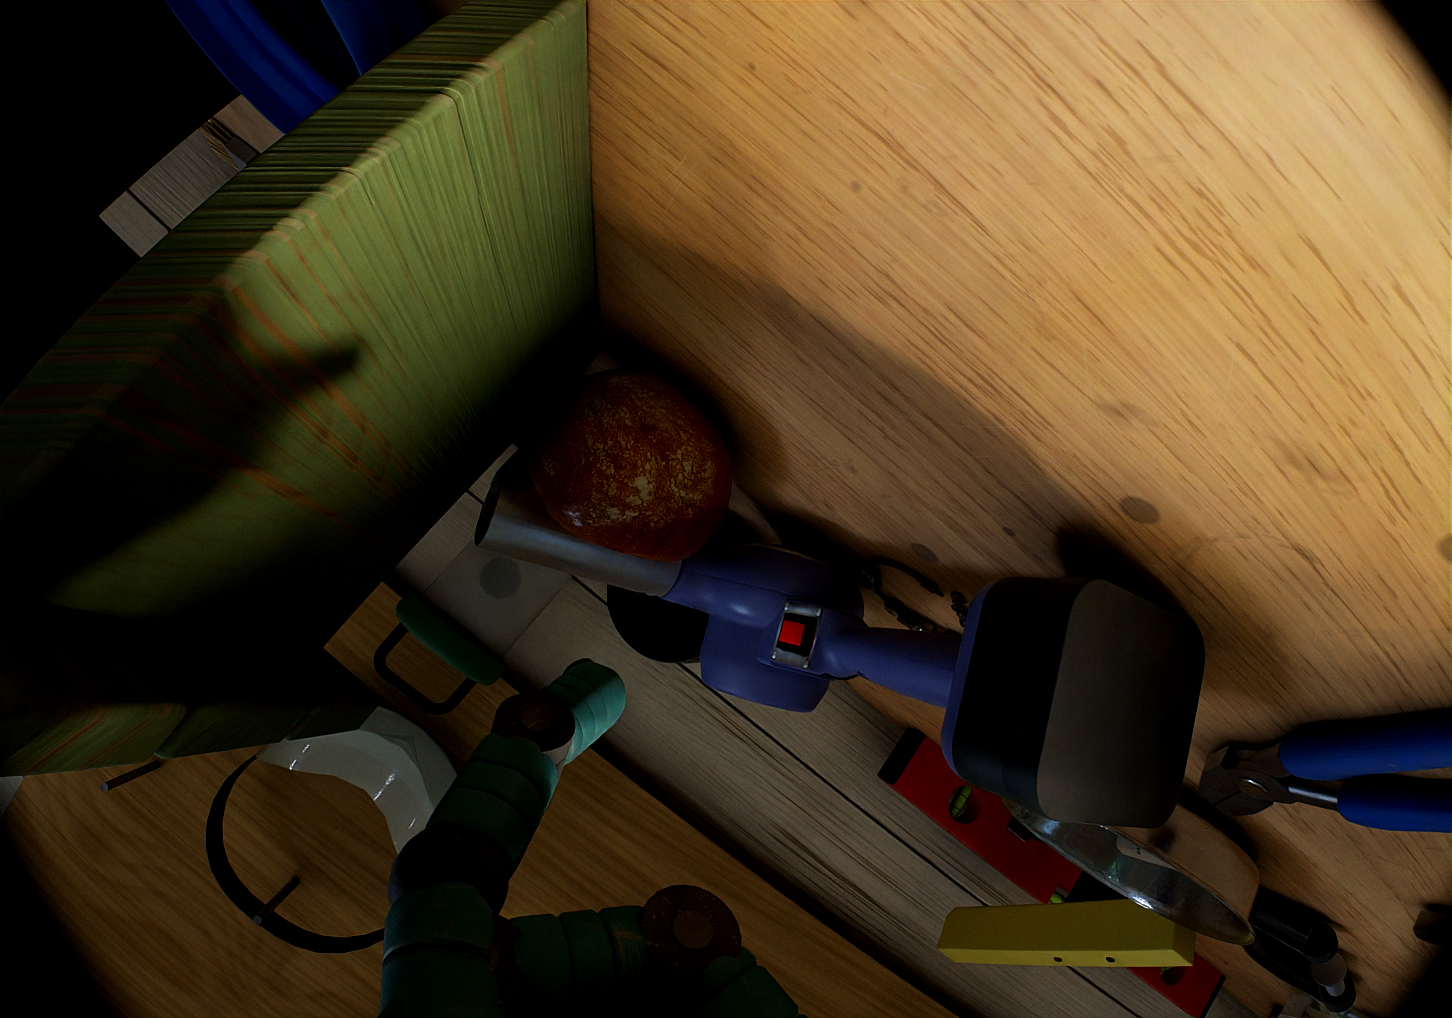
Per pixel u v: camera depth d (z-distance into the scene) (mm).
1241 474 161
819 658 311
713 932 113
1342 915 329
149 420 141
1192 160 113
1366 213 100
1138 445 177
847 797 653
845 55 141
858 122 153
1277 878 349
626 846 568
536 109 186
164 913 469
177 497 165
